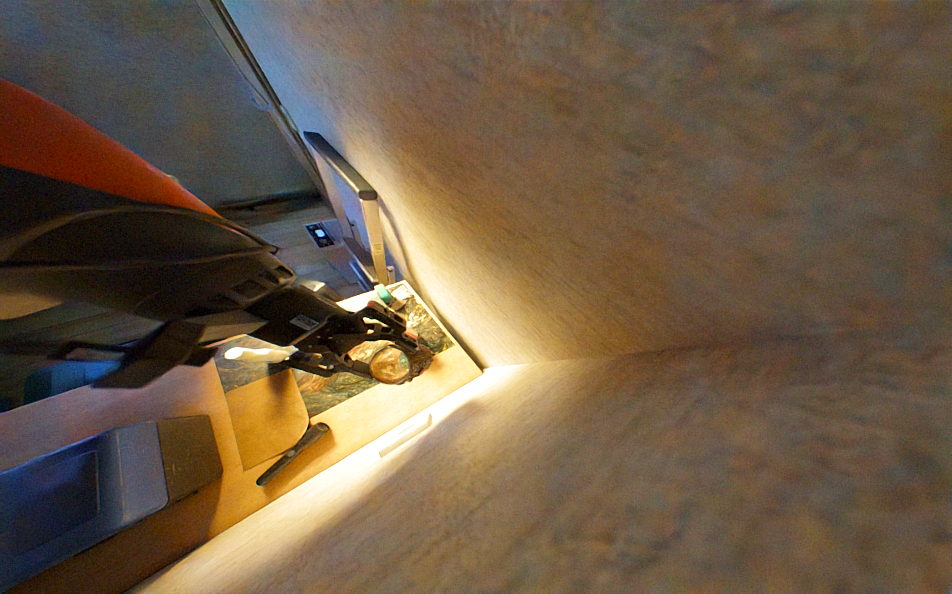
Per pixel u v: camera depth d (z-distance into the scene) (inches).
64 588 12.57
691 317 5.08
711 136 3.33
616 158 4.43
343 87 12.62
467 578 2.77
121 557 13.46
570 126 4.73
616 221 5.14
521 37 4.49
